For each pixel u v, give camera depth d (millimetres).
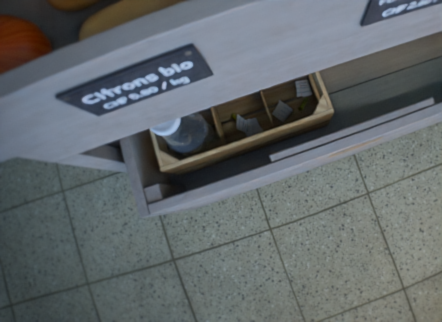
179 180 823
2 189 1070
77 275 1020
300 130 787
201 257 1045
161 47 292
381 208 1083
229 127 838
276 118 844
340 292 1029
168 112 496
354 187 1095
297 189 1092
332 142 671
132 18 347
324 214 1077
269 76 502
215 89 475
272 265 1044
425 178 1103
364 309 1019
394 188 1096
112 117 400
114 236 1051
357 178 1101
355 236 1065
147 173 700
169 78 345
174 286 1024
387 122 680
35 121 328
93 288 1014
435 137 1130
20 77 265
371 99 869
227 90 496
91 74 288
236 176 655
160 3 337
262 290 1028
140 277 1027
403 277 1040
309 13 330
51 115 331
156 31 274
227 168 830
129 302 1009
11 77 265
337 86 874
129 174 652
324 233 1066
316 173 1102
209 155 692
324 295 1027
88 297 1007
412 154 1118
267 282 1033
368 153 1117
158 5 339
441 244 1061
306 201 1085
